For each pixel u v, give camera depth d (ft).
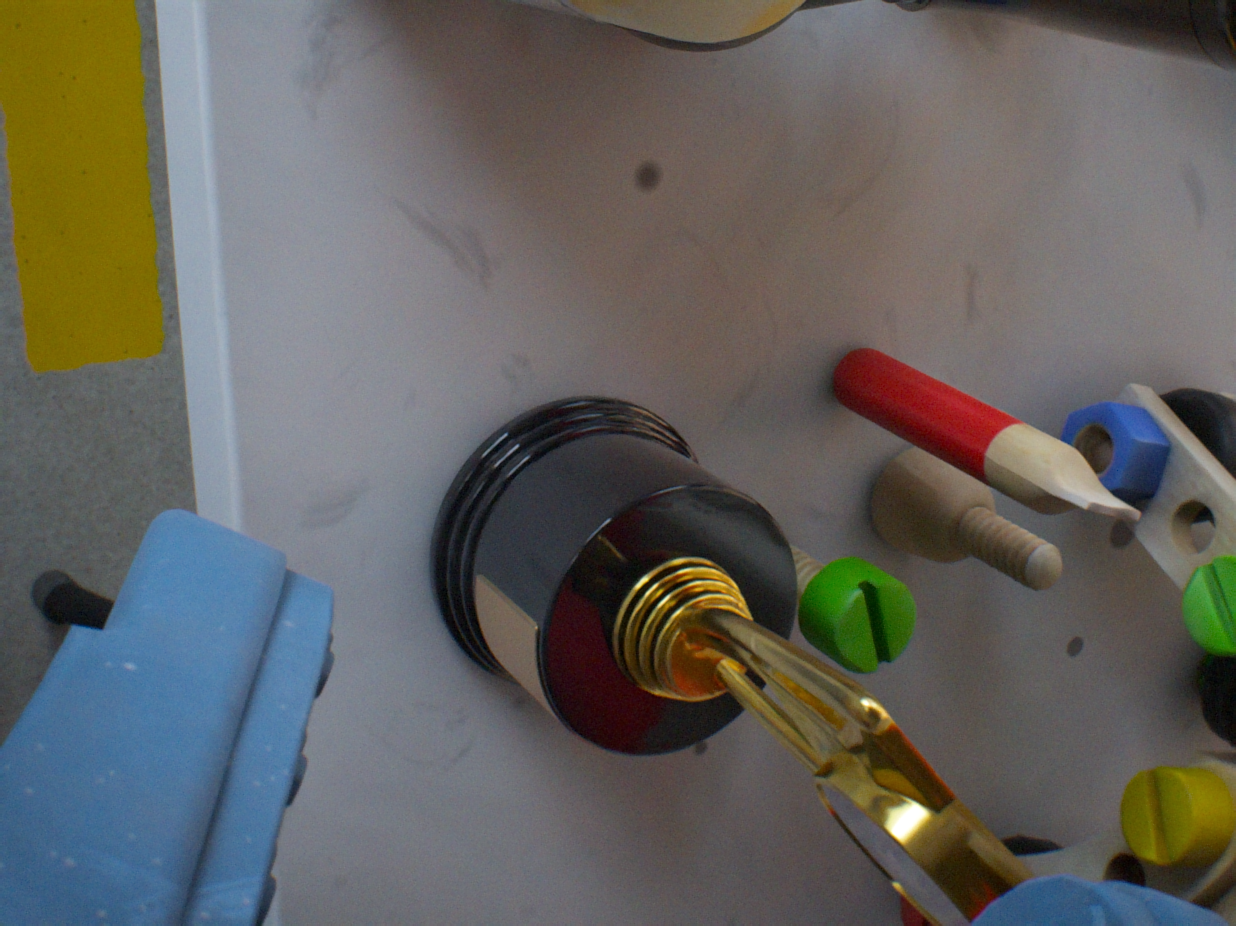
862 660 1.753
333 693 1.676
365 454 1.646
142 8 3.864
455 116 1.626
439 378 1.668
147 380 4.027
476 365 1.684
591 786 1.841
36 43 3.767
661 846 1.900
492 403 1.700
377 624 1.685
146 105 3.909
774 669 1.335
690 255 1.774
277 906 1.692
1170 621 2.221
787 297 1.840
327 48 1.555
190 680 0.286
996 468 1.646
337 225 1.591
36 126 3.801
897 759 1.182
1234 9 1.400
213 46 1.506
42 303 3.878
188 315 1.647
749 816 1.951
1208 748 2.309
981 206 1.941
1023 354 2.011
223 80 1.516
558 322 1.717
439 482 1.688
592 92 1.688
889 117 1.859
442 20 1.602
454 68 1.616
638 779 1.868
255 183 1.547
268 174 1.551
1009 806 2.147
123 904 0.241
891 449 1.945
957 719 2.074
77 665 0.278
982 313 1.970
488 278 1.673
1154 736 2.251
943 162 1.904
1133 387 2.016
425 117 1.612
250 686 0.292
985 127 1.922
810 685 1.224
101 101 3.859
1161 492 1.952
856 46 1.822
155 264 3.986
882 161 1.865
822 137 1.823
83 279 3.913
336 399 1.622
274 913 1.696
